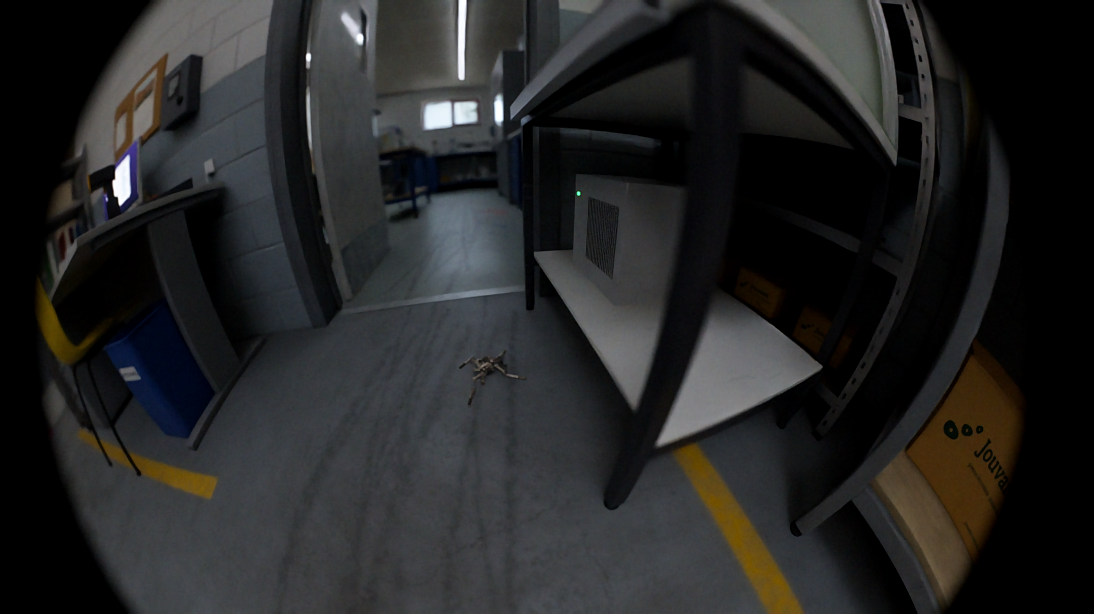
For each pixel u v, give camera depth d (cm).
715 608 25.6
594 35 19.6
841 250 63.5
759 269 86.9
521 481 52.6
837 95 13.0
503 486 51.6
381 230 176.5
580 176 75.0
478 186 655.5
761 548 32.6
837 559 22.2
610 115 68.3
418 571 34.9
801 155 68.9
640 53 19.3
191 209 55.9
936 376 10.6
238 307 86.0
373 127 146.2
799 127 31.1
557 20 64.0
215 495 32.8
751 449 53.3
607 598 31.6
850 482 23.0
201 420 47.4
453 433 62.8
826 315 57.6
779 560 28.9
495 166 638.7
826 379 51.3
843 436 47.9
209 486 33.8
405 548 38.3
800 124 29.3
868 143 16.6
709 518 41.4
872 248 28.5
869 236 28.6
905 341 39.5
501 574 36.0
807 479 41.8
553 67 32.5
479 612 29.7
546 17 62.8
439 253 180.1
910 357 37.2
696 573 32.5
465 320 106.6
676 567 34.4
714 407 39.0
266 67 42.9
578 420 66.4
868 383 53.1
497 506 47.7
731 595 26.7
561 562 38.0
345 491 46.2
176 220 37.7
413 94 493.4
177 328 43.6
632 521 43.8
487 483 52.0
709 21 10.5
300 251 85.2
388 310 114.4
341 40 74.0
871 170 23.8
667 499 46.8
